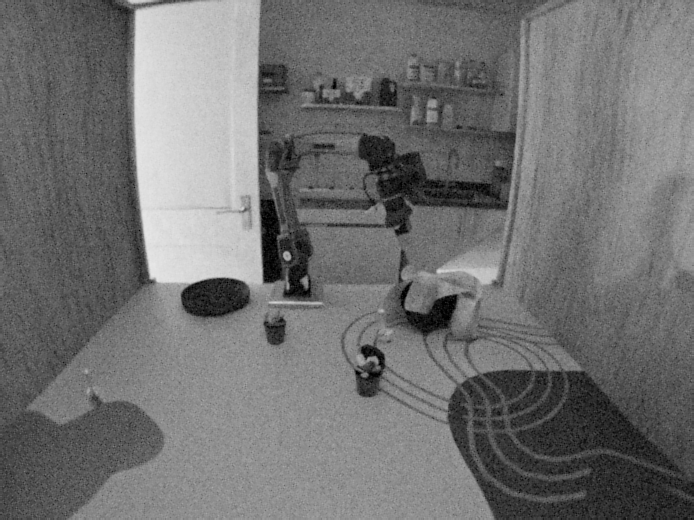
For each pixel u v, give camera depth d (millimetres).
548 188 894
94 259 807
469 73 2645
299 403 648
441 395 675
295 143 892
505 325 930
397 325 931
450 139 2922
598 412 587
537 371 733
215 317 934
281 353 799
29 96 528
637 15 521
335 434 578
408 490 468
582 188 745
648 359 527
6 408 490
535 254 970
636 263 574
